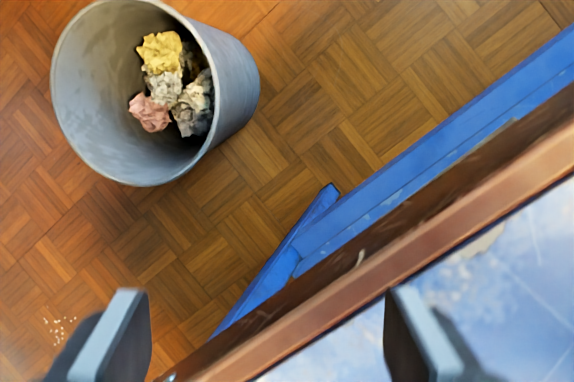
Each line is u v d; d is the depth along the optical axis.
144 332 0.128
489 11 0.870
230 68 0.804
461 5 0.879
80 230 1.201
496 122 0.580
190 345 1.201
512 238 0.222
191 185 1.097
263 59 0.990
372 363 0.254
